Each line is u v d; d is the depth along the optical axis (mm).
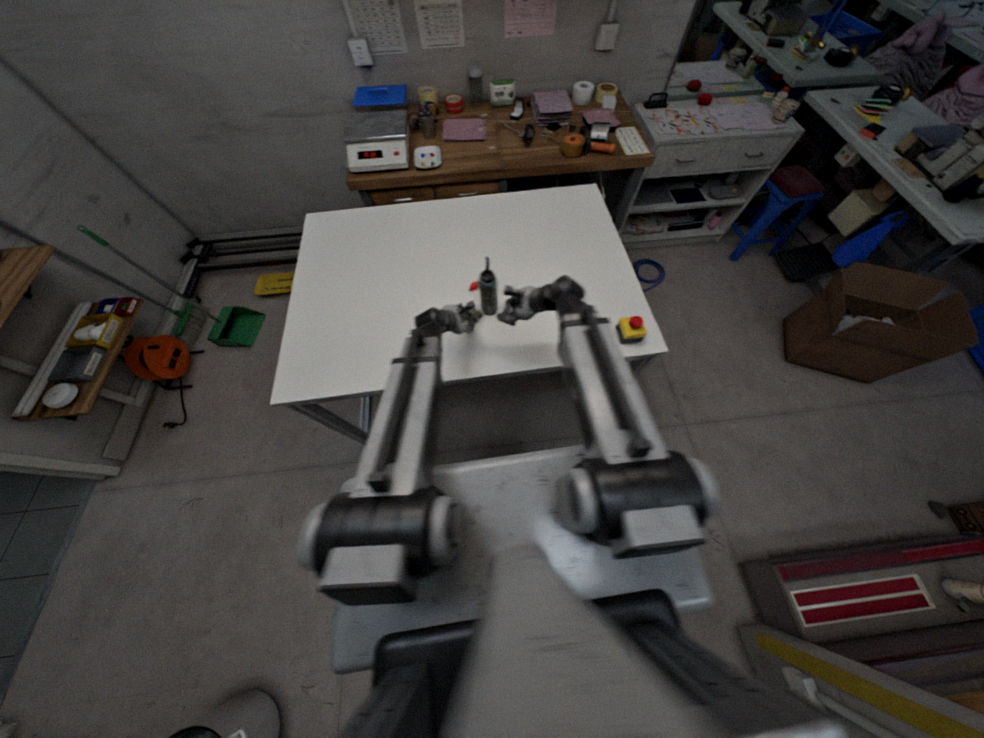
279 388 942
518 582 259
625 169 1611
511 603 201
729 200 2002
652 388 1800
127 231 1789
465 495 536
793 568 1223
